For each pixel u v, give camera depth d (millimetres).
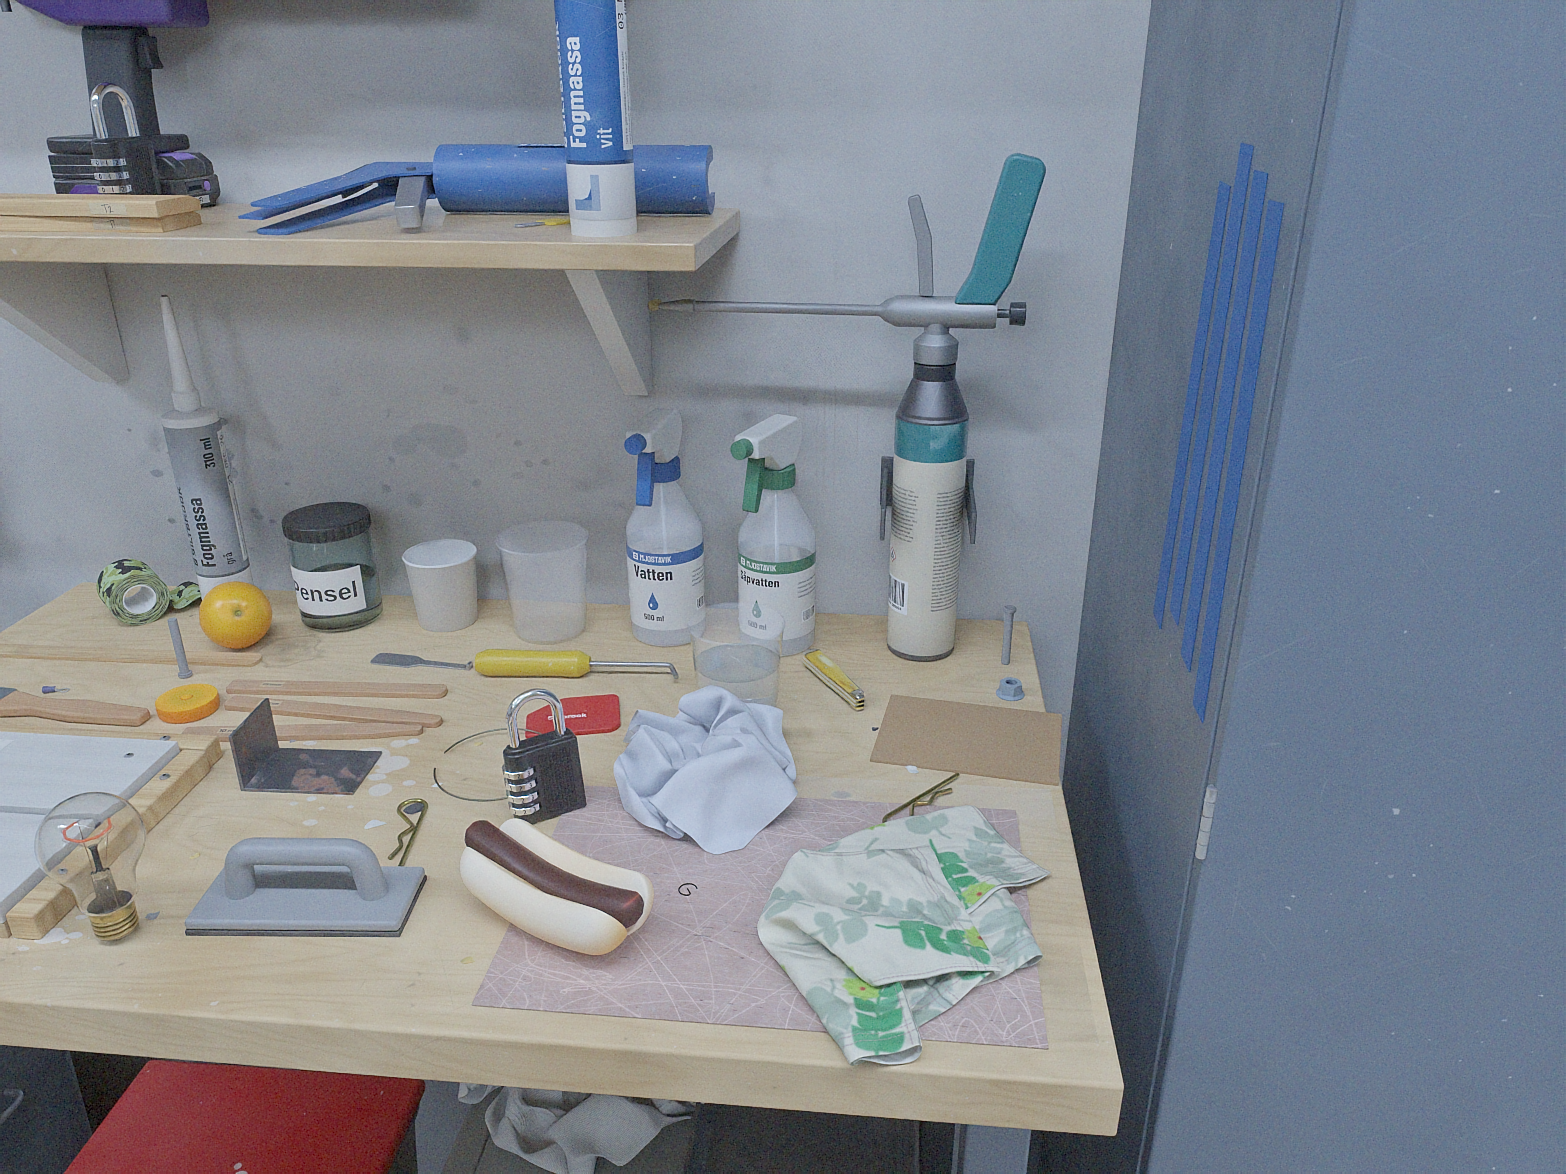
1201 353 737
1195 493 738
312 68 1038
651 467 1046
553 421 1150
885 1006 679
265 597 1120
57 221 895
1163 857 788
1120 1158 886
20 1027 710
